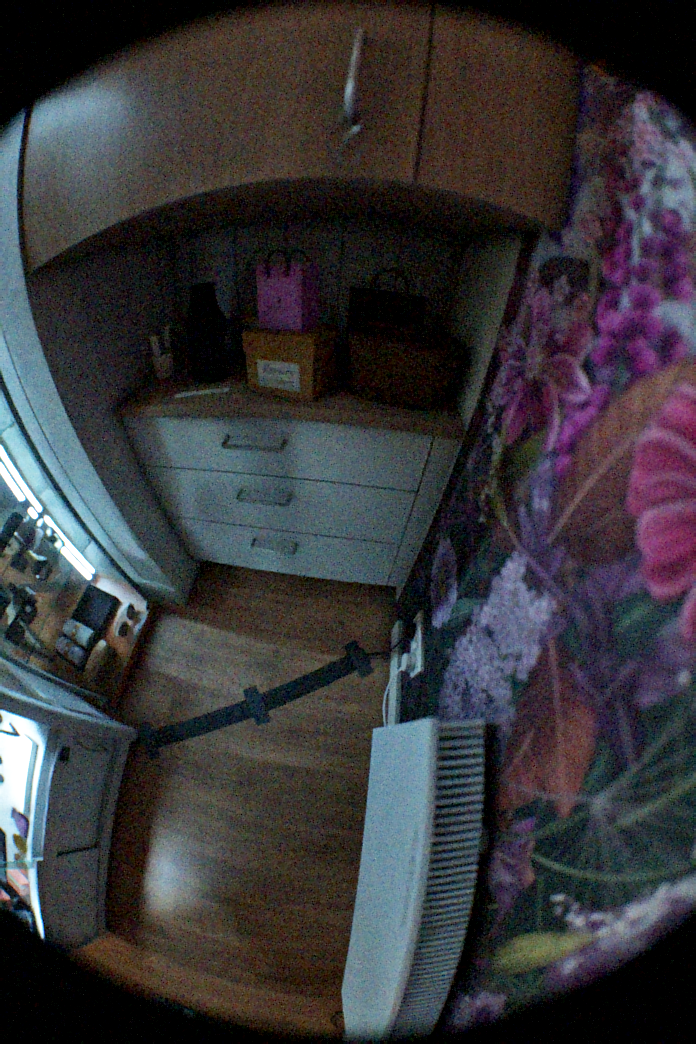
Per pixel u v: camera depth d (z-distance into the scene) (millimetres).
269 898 356
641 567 134
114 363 484
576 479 215
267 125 112
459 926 88
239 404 522
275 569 991
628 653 129
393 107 95
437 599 589
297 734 746
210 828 498
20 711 250
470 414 500
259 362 501
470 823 185
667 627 102
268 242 530
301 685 844
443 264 549
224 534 866
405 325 539
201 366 560
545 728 187
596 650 160
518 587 296
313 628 979
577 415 212
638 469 142
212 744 685
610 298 140
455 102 76
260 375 522
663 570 114
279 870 437
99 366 441
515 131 89
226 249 535
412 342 561
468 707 348
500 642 311
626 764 91
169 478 702
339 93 81
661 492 121
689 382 88
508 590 317
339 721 784
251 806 575
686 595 93
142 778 552
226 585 1051
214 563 1106
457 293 569
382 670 900
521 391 316
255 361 502
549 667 211
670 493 113
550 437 257
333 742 739
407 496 683
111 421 526
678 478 106
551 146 88
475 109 79
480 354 450
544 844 112
